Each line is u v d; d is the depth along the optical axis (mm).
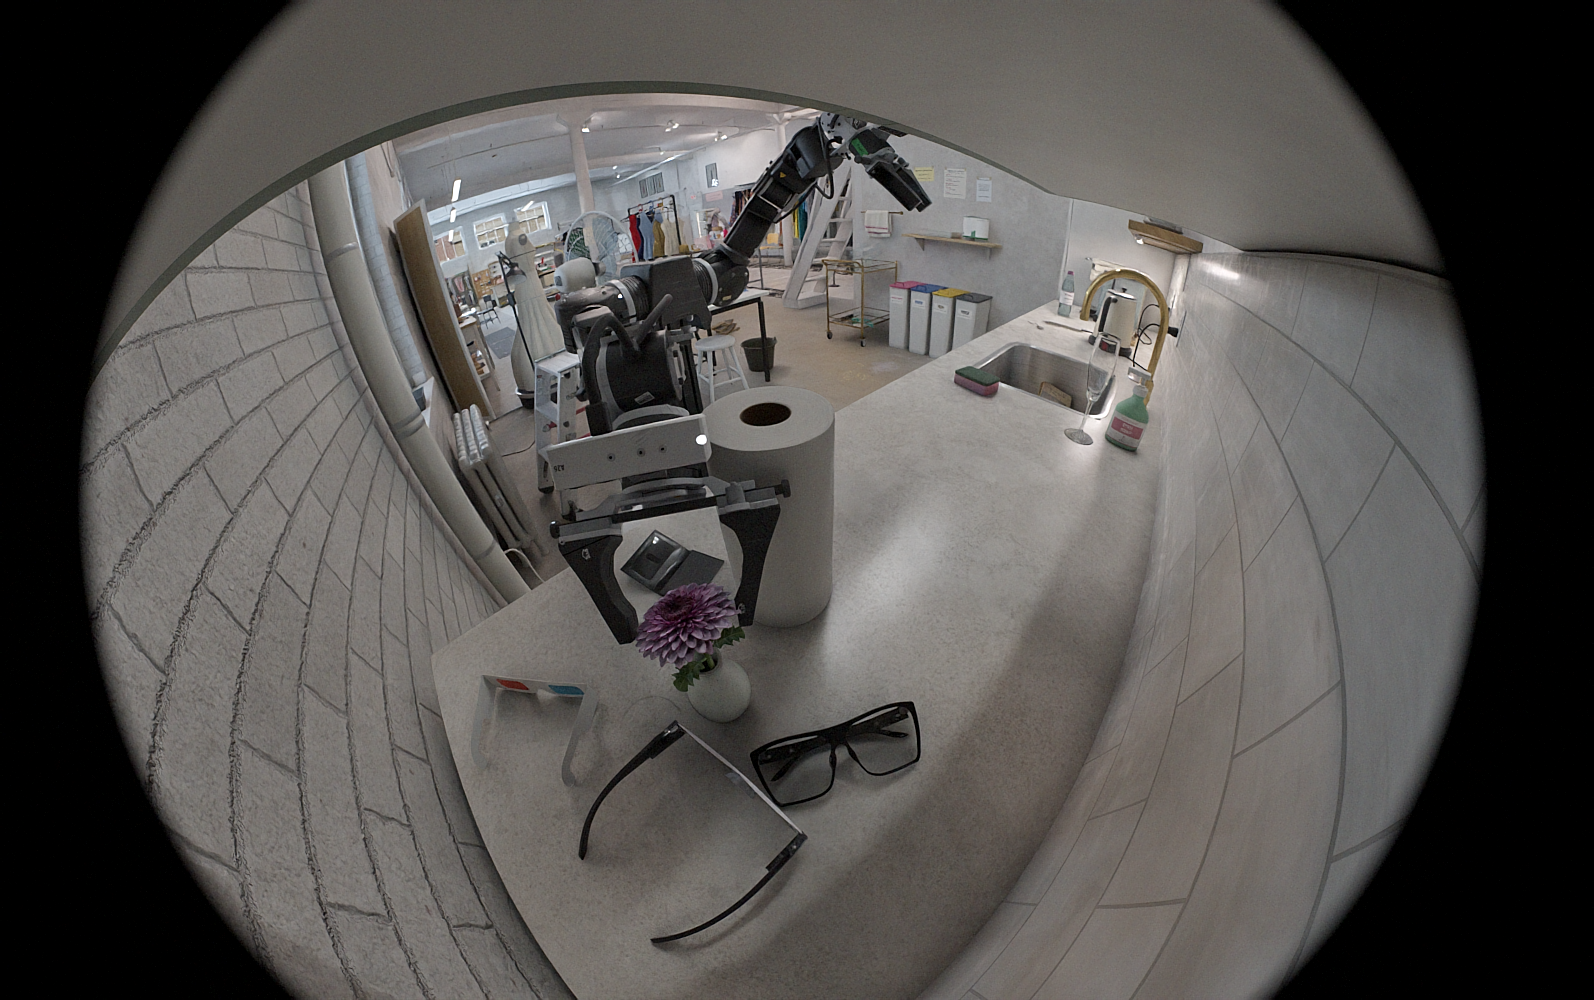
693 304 684
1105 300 1002
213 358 115
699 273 677
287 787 86
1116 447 649
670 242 4342
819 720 342
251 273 171
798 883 227
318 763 134
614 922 192
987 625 401
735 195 10284
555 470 200
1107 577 423
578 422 2917
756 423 346
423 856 176
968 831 243
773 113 6344
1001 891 194
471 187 6369
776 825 267
